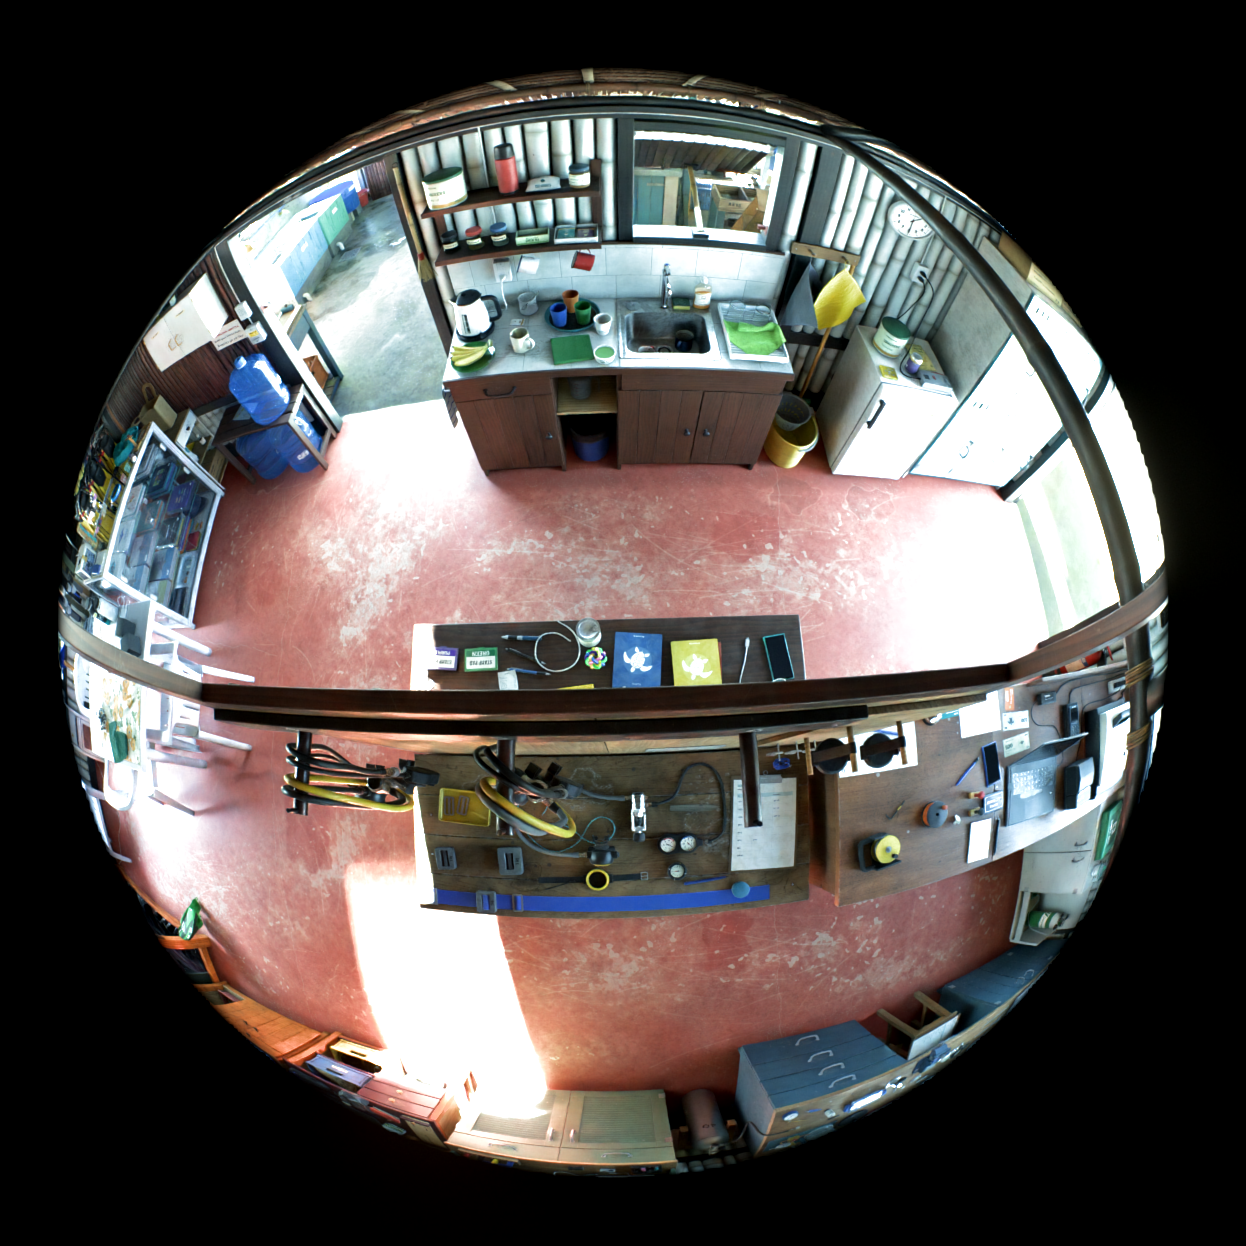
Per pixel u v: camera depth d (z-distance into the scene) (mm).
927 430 2305
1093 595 2647
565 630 1726
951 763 1480
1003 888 2133
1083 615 2604
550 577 2685
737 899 1502
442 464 2890
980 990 1586
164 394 2072
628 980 2120
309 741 729
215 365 2066
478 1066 1936
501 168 1294
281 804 2345
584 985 2113
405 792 1082
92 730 1700
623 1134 1365
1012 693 1538
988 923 2074
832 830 1515
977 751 1486
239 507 2866
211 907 2112
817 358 2437
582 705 611
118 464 1808
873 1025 1948
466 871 1536
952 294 1840
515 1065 1949
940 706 701
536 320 2122
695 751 1730
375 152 1093
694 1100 1761
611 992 2100
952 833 1411
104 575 1652
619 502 2801
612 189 1556
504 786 700
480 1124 1348
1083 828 1590
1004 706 1526
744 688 615
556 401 2343
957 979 1907
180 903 2078
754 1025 2016
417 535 2764
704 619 1732
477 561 2715
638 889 1521
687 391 2191
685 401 2260
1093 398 1549
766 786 1604
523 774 960
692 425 2438
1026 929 1950
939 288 1834
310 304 3472
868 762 960
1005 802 1426
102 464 1858
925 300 1935
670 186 2866
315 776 813
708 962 2140
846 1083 1239
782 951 2142
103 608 1744
